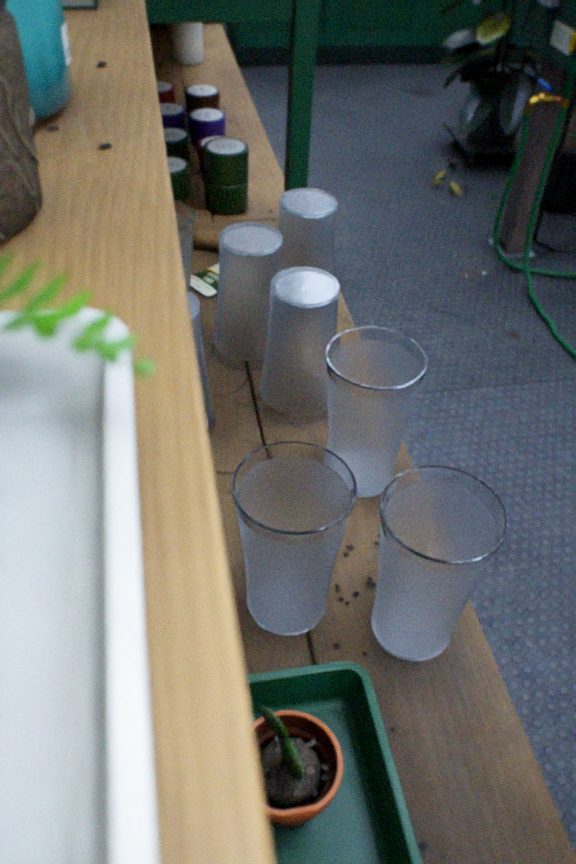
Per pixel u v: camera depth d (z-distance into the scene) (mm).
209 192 1165
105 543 167
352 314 2506
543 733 1460
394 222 3002
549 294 2653
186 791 151
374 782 514
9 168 289
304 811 446
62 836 141
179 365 253
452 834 502
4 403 227
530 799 521
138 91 446
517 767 537
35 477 208
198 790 151
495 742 551
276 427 794
